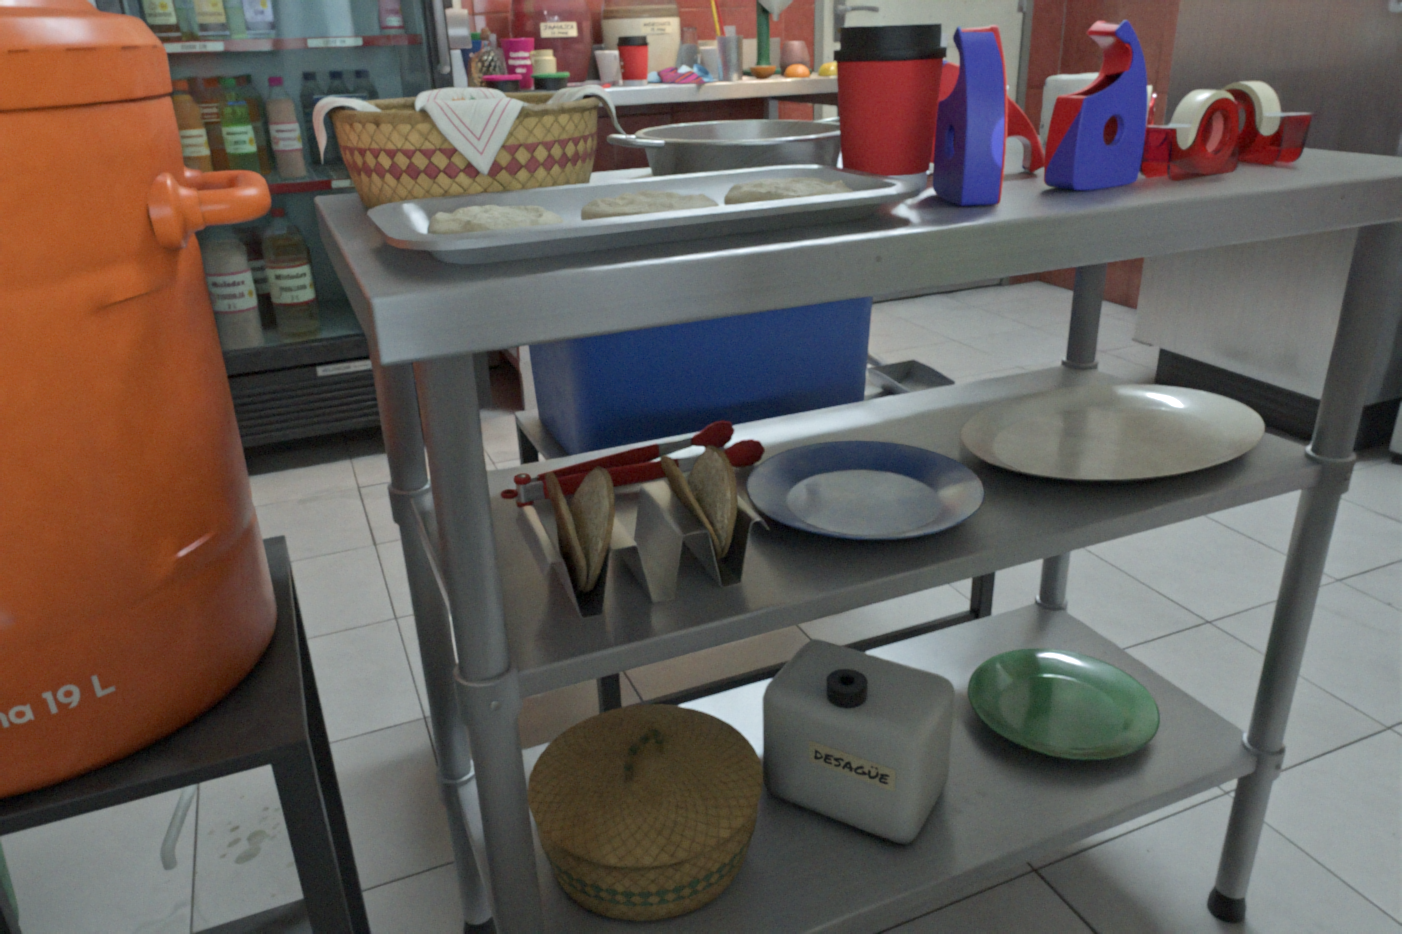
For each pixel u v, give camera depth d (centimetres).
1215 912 120.0
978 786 107.3
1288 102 231.0
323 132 76.9
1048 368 125.7
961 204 73.1
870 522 87.1
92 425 60.4
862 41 75.6
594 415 126.1
